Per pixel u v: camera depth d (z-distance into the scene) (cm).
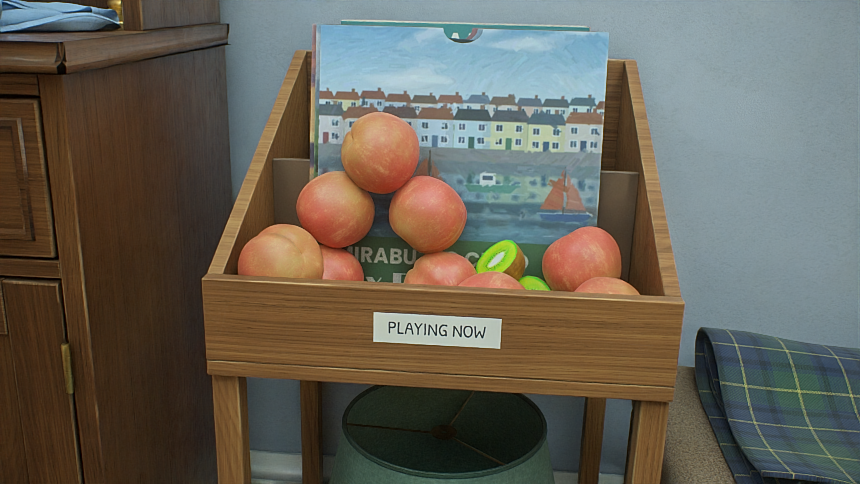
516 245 88.8
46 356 78.0
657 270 79.7
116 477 84.4
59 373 78.4
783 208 114.8
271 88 115.9
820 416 91.4
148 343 90.9
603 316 75.4
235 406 82.7
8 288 76.2
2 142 72.1
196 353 106.2
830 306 118.3
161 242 93.2
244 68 115.4
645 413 79.1
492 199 91.7
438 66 90.4
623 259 94.8
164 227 93.8
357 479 95.8
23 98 71.3
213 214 110.3
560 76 89.5
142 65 86.0
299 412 130.8
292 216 96.7
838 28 107.3
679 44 109.6
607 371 76.9
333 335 78.2
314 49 92.3
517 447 114.9
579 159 90.4
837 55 108.3
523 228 91.8
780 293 118.4
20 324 77.2
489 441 118.2
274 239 79.5
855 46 107.8
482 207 91.9
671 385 76.8
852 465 82.5
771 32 108.1
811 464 81.5
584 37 88.8
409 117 91.3
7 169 72.8
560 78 89.5
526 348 77.0
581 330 76.0
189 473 105.7
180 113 97.0
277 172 95.3
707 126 112.4
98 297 78.6
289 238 80.4
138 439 89.4
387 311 77.0
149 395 91.8
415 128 91.4
